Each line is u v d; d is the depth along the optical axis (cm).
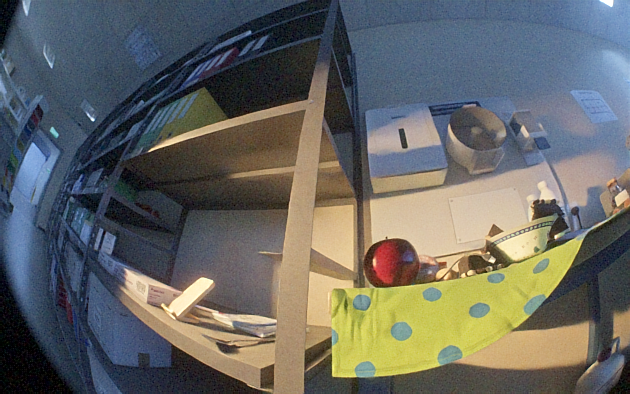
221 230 88.8
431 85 111.1
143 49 178.1
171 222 99.6
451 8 152.9
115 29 135.4
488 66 110.6
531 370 24.9
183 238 90.9
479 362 36.0
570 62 95.3
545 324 33.4
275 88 86.5
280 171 65.7
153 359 29.0
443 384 35.2
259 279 71.4
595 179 51.1
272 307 63.8
